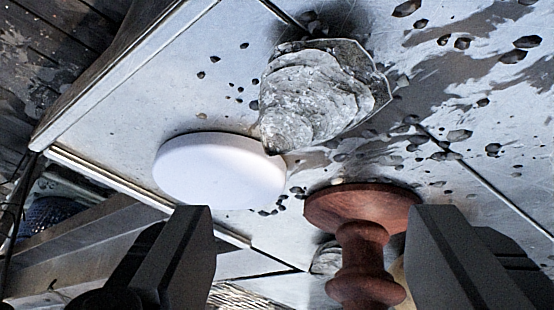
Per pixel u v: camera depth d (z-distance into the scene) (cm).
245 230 38.3
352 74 17.4
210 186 28.4
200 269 9.0
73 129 29.4
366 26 18.1
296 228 36.0
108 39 131.7
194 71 22.3
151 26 20.4
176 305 7.3
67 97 28.7
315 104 18.4
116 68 22.2
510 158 23.5
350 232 28.6
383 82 17.1
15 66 151.1
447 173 25.7
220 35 20.0
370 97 17.1
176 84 23.5
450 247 6.8
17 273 123.3
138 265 8.3
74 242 92.1
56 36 134.8
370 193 27.6
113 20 125.1
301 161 27.5
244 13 18.7
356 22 18.0
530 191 25.6
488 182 26.1
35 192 181.2
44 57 144.5
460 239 7.0
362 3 17.2
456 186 26.6
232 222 37.4
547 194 25.6
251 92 22.9
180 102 24.7
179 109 25.3
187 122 26.2
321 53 17.4
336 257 35.8
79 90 26.6
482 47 17.9
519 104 20.1
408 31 17.9
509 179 25.0
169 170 28.3
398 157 25.1
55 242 94.7
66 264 96.7
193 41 20.6
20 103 170.5
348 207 28.7
